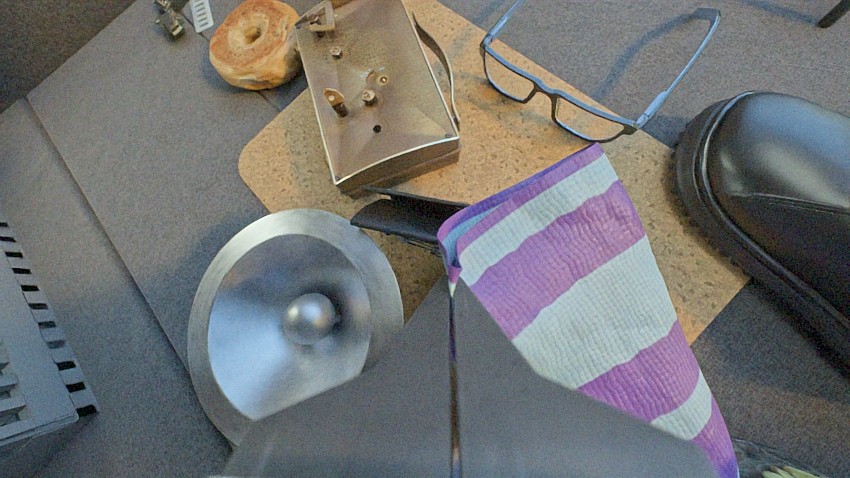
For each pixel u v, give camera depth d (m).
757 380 0.149
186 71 0.269
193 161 0.243
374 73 0.192
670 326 0.114
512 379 0.054
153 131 0.258
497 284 0.104
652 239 0.170
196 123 0.252
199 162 0.242
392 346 0.064
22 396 0.181
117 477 0.190
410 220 0.140
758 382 0.149
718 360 0.154
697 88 0.189
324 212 0.151
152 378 0.203
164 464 0.187
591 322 0.109
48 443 0.187
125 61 0.286
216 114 0.251
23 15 0.268
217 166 0.238
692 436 0.109
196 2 0.288
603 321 0.110
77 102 0.283
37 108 0.290
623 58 0.203
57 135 0.277
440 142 0.166
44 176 0.266
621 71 0.201
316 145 0.224
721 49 0.193
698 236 0.167
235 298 0.156
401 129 0.176
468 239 0.107
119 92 0.277
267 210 0.220
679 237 0.168
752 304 0.157
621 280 0.111
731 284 0.159
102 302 0.224
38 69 0.296
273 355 0.158
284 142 0.230
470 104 0.211
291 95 0.243
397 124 0.178
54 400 0.189
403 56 0.189
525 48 0.217
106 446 0.196
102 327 0.219
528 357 0.102
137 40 0.291
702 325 0.156
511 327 0.100
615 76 0.200
